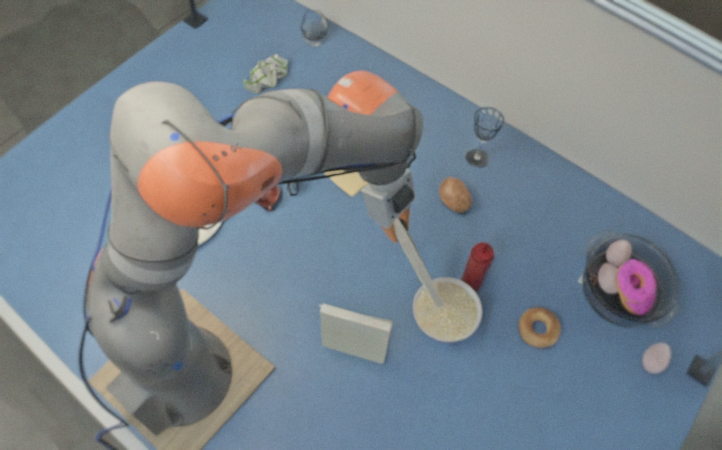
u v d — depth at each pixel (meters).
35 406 2.220
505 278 1.595
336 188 1.724
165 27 3.272
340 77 1.939
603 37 1.439
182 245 0.918
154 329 1.044
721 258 1.641
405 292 1.568
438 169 1.767
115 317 1.021
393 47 1.966
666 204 1.659
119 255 0.913
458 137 1.829
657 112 1.479
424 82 1.939
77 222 1.646
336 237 1.645
